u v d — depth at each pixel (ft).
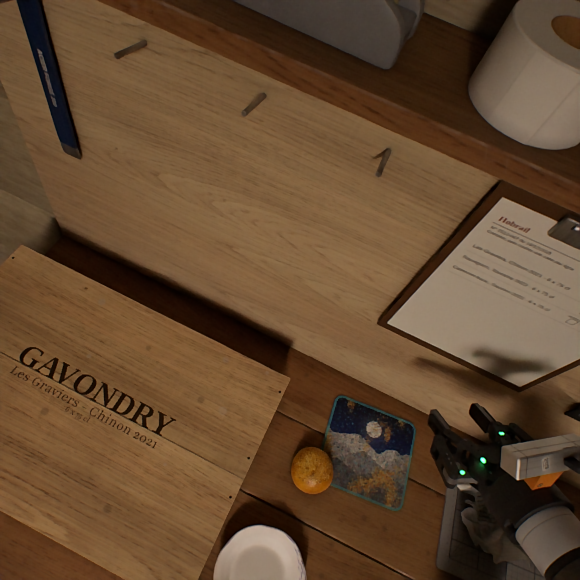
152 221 2.442
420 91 0.996
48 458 2.061
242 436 2.251
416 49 1.078
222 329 2.923
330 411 2.771
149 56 1.584
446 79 1.036
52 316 2.396
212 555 2.296
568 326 1.689
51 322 2.379
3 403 2.145
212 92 1.591
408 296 1.952
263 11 1.027
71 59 1.754
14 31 1.766
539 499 1.500
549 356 1.865
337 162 1.599
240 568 2.251
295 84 1.020
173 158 1.959
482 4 1.122
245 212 2.041
